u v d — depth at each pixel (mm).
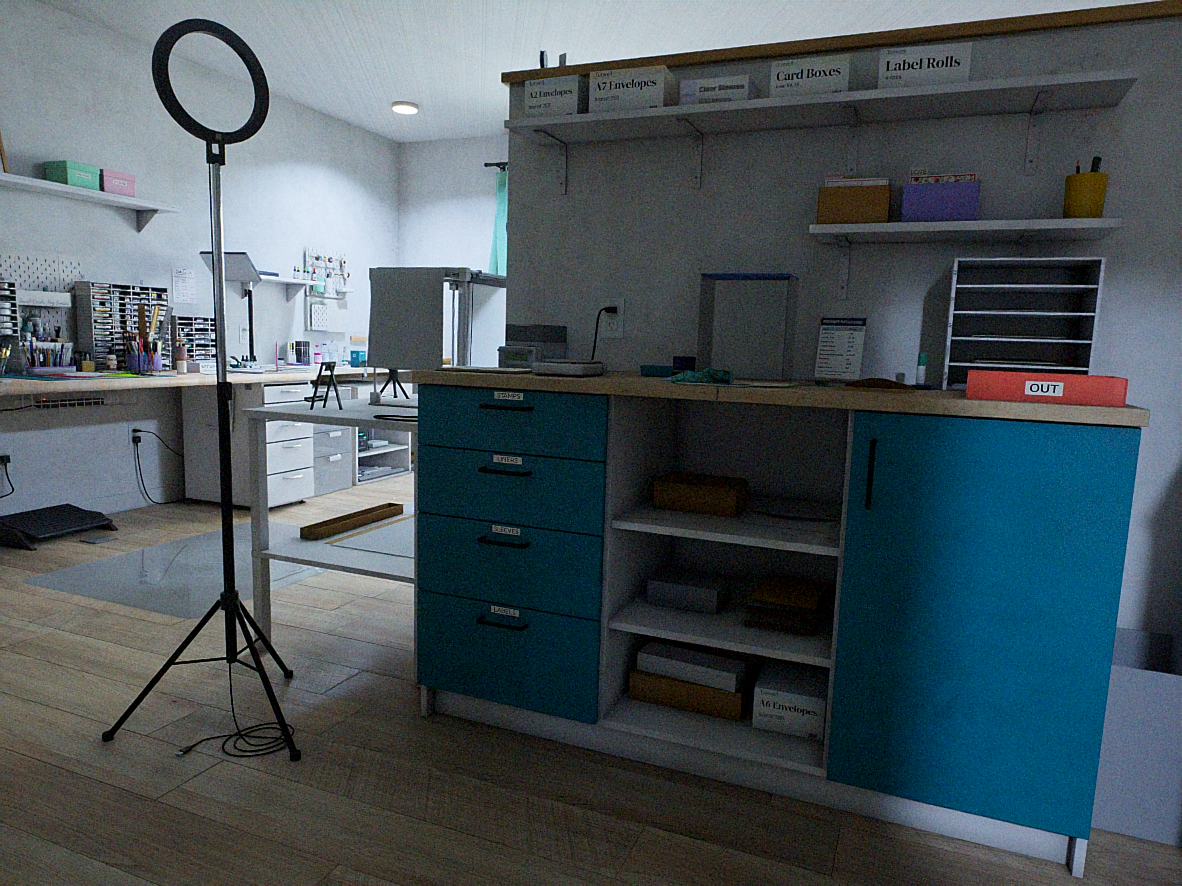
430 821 1634
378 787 1750
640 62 2162
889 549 1568
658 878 1483
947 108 1834
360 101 5080
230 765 1819
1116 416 1382
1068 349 1856
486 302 2582
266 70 4529
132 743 1900
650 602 1986
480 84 4657
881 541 1572
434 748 1922
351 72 4516
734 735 1821
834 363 2030
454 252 6080
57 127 3783
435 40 3982
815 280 2072
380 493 4940
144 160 4210
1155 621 1869
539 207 2346
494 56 4183
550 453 1829
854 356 2007
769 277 1988
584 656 1856
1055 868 1549
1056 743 1493
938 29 1882
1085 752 1476
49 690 2159
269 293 5081
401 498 4808
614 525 1825
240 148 4778
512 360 2175
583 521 1817
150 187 4254
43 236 3765
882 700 1606
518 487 1871
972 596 1519
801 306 2093
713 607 1918
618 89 2032
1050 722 1493
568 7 3533
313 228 5392
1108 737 1655
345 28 3862
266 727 1990
